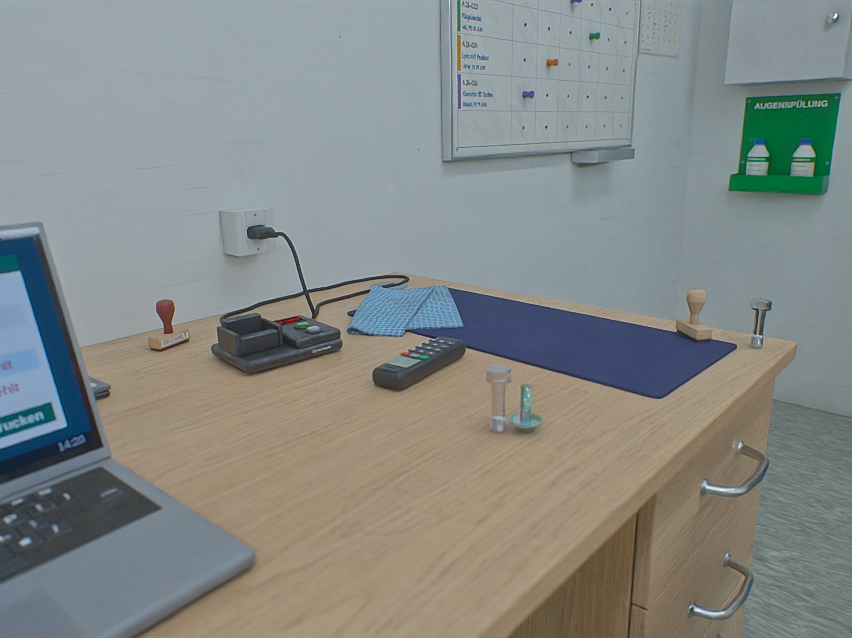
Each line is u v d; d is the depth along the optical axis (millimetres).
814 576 1553
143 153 999
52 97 896
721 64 2423
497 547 487
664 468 604
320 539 501
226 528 518
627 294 2362
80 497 535
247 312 1143
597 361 855
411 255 1481
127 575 440
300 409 737
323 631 409
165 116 1015
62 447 575
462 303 1155
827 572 1566
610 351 892
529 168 1771
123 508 519
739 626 1043
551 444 643
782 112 2316
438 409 729
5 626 396
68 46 900
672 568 736
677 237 2620
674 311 2728
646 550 681
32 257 580
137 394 791
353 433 676
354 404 748
